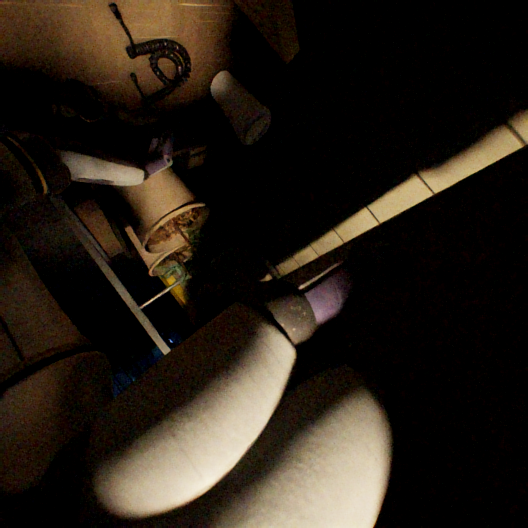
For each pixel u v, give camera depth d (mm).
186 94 457
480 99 376
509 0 310
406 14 385
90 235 623
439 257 208
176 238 586
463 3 338
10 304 174
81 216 553
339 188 654
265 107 455
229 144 663
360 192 615
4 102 288
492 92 363
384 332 168
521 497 63
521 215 178
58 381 137
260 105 456
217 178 715
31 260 1591
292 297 58
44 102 276
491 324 115
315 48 509
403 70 424
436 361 118
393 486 84
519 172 251
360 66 468
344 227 716
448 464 79
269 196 899
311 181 712
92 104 340
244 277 1115
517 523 60
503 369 93
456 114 405
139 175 310
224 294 104
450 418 91
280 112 661
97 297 3059
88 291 2693
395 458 92
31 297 182
